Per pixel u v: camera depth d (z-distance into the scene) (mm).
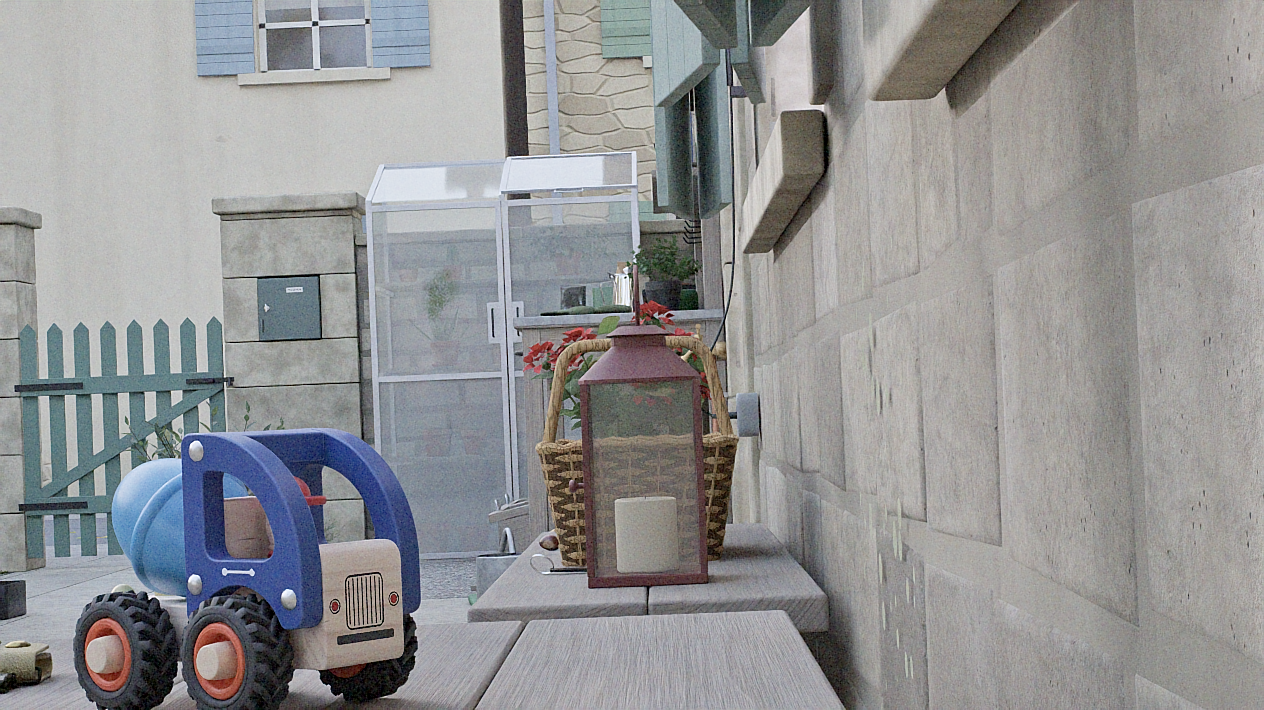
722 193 3461
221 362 10327
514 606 2214
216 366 10327
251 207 10304
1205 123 736
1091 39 913
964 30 1120
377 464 951
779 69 3446
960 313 1336
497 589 2431
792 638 1146
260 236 10340
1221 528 734
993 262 1212
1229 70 696
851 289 2095
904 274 1641
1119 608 907
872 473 1961
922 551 1609
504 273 10363
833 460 2397
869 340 1937
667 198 3468
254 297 10334
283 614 897
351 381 10319
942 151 1397
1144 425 845
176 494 961
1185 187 767
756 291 4109
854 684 2265
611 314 6027
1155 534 833
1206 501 753
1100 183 913
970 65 1260
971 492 1324
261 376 10325
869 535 2012
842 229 2167
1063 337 1006
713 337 6033
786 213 2759
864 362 1993
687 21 2109
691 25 2088
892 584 1804
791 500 3205
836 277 2263
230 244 10341
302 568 892
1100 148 904
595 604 2211
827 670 2630
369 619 919
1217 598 743
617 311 6088
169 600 982
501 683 1007
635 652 1111
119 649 945
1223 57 702
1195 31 736
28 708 988
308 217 10342
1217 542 740
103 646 942
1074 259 972
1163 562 822
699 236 7242
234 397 10324
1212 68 716
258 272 10336
